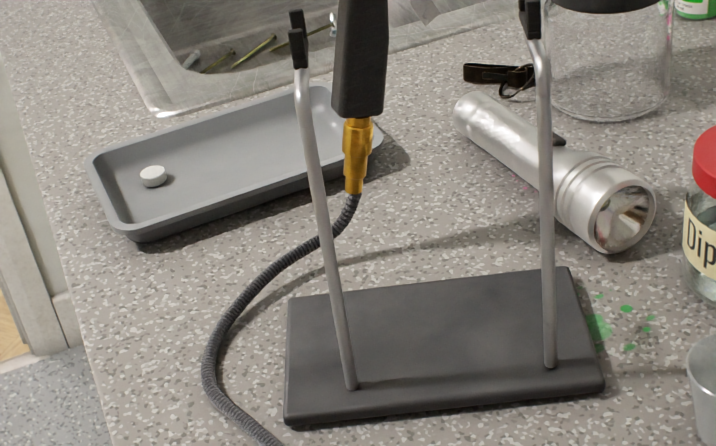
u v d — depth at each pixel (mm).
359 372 502
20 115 794
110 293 596
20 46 902
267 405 506
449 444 471
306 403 490
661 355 500
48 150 743
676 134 657
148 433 501
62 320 1965
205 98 770
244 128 720
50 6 969
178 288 592
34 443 1807
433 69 771
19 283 1894
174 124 751
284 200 652
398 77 767
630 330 517
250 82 783
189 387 524
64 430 1824
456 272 572
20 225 1836
